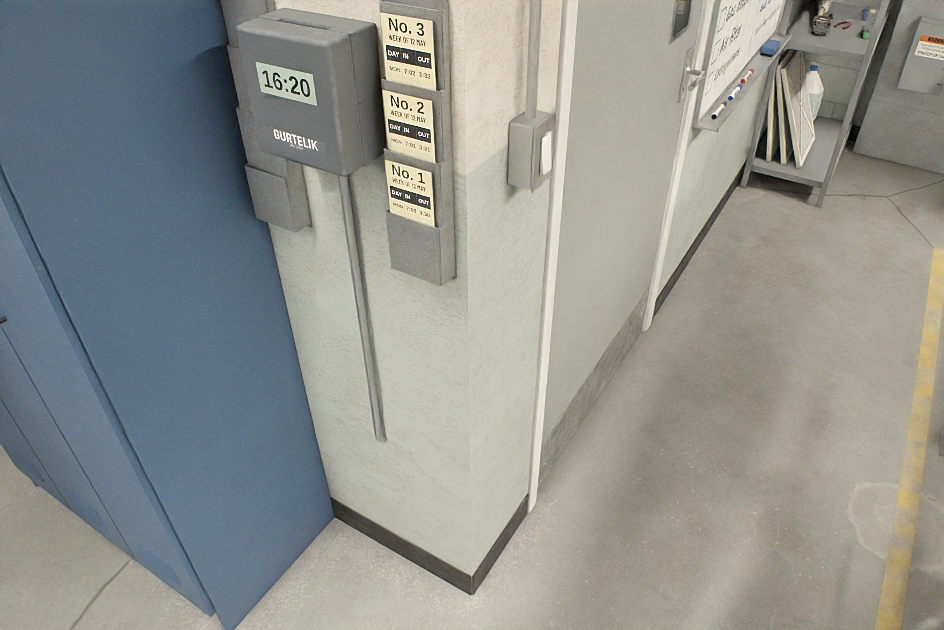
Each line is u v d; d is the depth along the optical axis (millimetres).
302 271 1391
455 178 1039
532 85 1055
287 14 997
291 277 1425
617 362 2411
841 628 1700
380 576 1839
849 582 1798
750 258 2981
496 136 1066
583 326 1879
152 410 1257
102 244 1056
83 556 1883
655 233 2266
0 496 2039
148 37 1006
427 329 1277
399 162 1034
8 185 909
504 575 1838
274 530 1737
